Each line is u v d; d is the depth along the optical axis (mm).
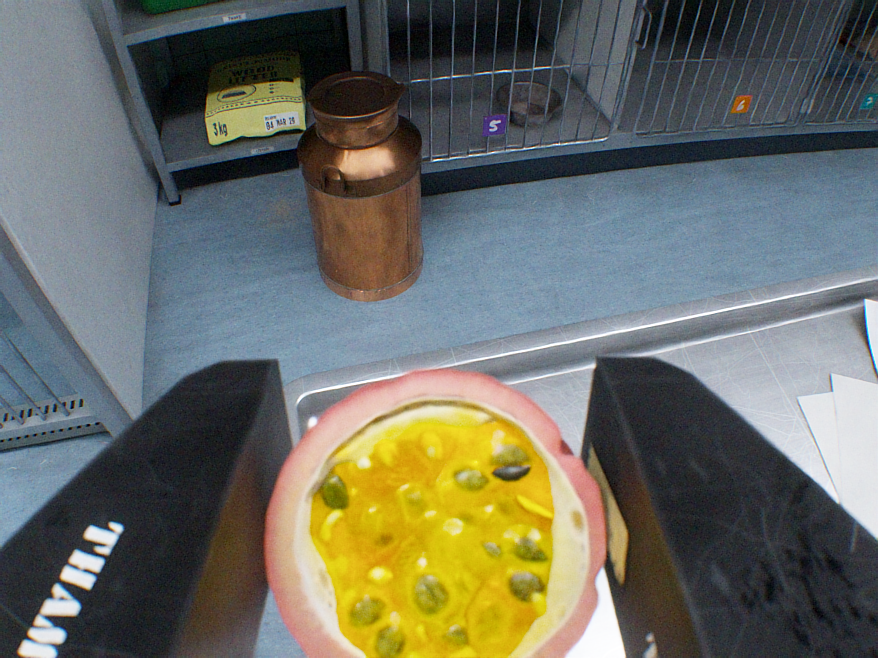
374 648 88
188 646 59
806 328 361
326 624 89
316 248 1400
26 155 858
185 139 1612
